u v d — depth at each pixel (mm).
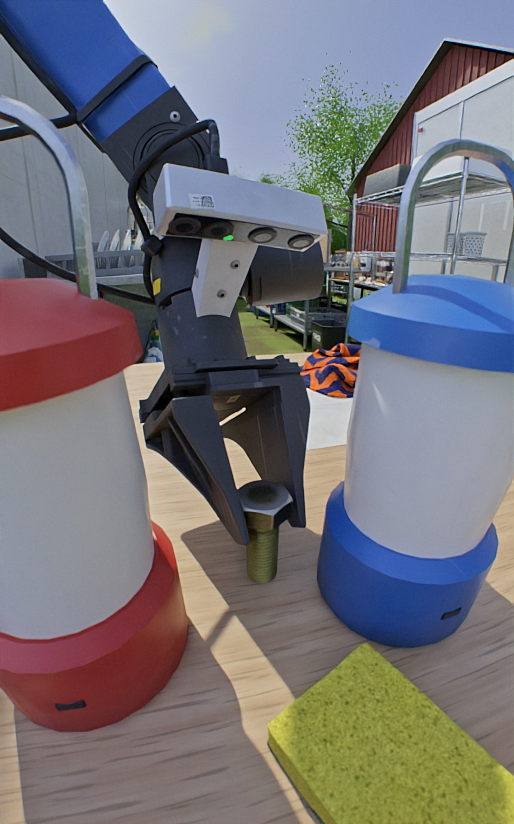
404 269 121
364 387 145
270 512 175
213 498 195
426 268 2920
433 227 2742
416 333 109
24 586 93
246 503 180
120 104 171
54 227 1839
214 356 213
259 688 147
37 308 81
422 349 109
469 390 111
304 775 100
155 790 110
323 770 101
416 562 143
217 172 162
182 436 193
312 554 228
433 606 144
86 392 93
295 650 165
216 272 195
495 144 2006
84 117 166
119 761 117
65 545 95
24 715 129
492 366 100
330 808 91
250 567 203
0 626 104
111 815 102
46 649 104
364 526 158
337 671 133
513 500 272
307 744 109
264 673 154
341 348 530
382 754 105
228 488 174
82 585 103
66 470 91
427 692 142
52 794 106
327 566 179
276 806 106
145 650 125
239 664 158
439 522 133
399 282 123
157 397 220
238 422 254
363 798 93
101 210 3205
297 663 158
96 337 86
